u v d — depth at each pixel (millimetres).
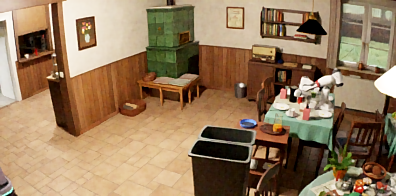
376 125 2594
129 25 5038
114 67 4885
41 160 3625
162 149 3989
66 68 3908
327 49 4770
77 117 4271
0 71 5981
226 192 2312
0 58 5758
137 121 4846
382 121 2652
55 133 4408
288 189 3069
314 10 4720
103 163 3634
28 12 5615
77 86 4177
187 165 3613
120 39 4895
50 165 3522
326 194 1857
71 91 4073
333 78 2945
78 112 4276
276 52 5165
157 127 4630
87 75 4333
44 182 3156
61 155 3778
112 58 4803
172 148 4012
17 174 3252
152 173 3450
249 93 5498
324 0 4560
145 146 4070
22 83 5880
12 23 5303
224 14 5594
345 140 3116
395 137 2555
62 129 4551
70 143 4112
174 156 3817
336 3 4396
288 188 3086
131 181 3291
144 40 5525
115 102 5059
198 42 6035
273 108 3396
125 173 3438
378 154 2763
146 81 5436
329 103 3305
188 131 4487
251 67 5293
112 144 4114
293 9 4906
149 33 5545
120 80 5088
